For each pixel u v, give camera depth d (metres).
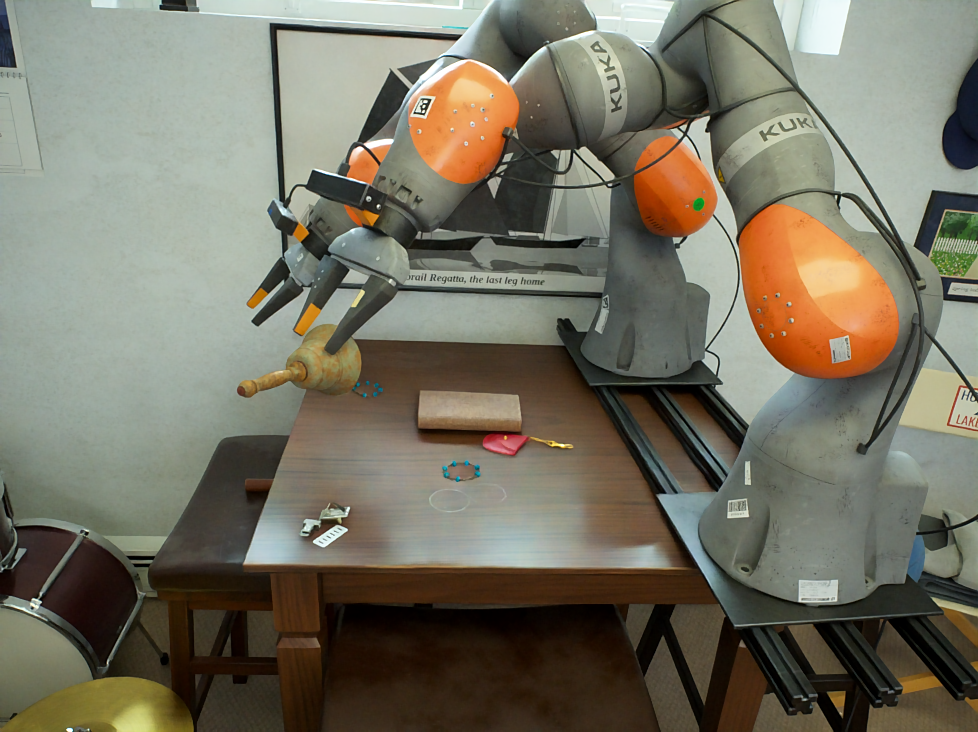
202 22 1.617
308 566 1.028
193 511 1.419
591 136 0.980
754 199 0.928
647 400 1.556
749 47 0.943
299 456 1.279
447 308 1.921
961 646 2.203
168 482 2.081
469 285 1.888
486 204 1.806
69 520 2.112
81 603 1.677
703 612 2.274
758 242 0.897
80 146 1.706
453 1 1.850
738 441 1.396
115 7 1.707
